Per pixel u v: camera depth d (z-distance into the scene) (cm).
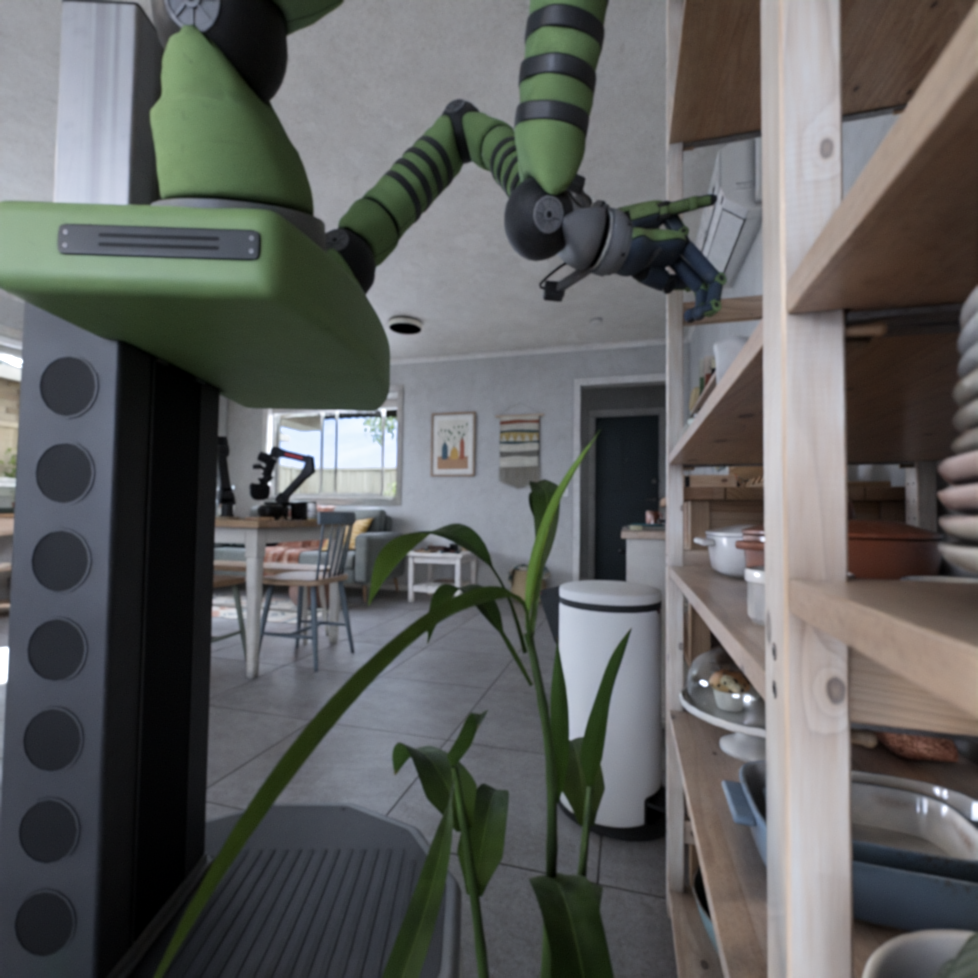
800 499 28.8
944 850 60.3
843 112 104.1
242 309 49.8
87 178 62.2
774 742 30.7
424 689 245.8
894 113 102.8
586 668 140.2
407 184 98.3
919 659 15.9
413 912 34.2
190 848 76.5
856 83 97.2
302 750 25.2
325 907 72.6
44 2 178.2
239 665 279.5
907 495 101.7
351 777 162.4
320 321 53.6
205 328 55.1
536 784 160.0
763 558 63.6
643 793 137.1
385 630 369.8
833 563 28.3
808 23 29.7
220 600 480.9
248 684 248.8
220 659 290.2
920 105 16.0
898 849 52.9
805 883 28.0
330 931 68.4
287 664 282.8
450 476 553.8
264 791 24.0
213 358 65.9
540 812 144.8
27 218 45.8
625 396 664.0
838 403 28.5
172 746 71.5
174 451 71.0
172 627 71.1
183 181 47.4
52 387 59.6
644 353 505.1
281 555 509.5
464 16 180.8
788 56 30.0
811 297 27.0
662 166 256.0
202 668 79.3
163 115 46.5
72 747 58.1
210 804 146.1
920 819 63.1
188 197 48.5
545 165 50.5
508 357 543.7
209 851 84.1
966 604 20.5
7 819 57.6
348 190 278.7
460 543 48.9
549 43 47.9
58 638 58.5
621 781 135.9
